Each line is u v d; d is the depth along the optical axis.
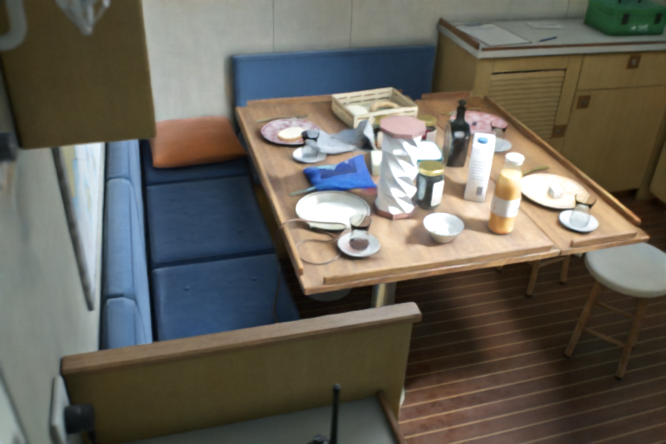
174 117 2.932
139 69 0.780
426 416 2.169
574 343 2.382
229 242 2.188
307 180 2.018
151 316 1.956
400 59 2.996
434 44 3.095
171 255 2.110
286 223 1.806
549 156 2.231
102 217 1.720
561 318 2.622
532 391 2.278
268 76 2.863
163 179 2.544
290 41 2.891
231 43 2.821
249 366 0.958
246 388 0.981
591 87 2.970
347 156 2.168
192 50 2.790
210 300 1.925
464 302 2.690
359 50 2.947
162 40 2.731
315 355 0.984
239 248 2.164
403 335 1.014
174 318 1.852
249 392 0.988
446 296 2.720
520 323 2.588
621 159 3.271
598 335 2.315
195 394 0.959
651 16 2.979
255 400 1.002
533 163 2.180
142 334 1.426
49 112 0.777
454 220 1.780
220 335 0.932
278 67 2.854
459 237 1.778
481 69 2.756
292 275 2.804
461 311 2.640
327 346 0.980
